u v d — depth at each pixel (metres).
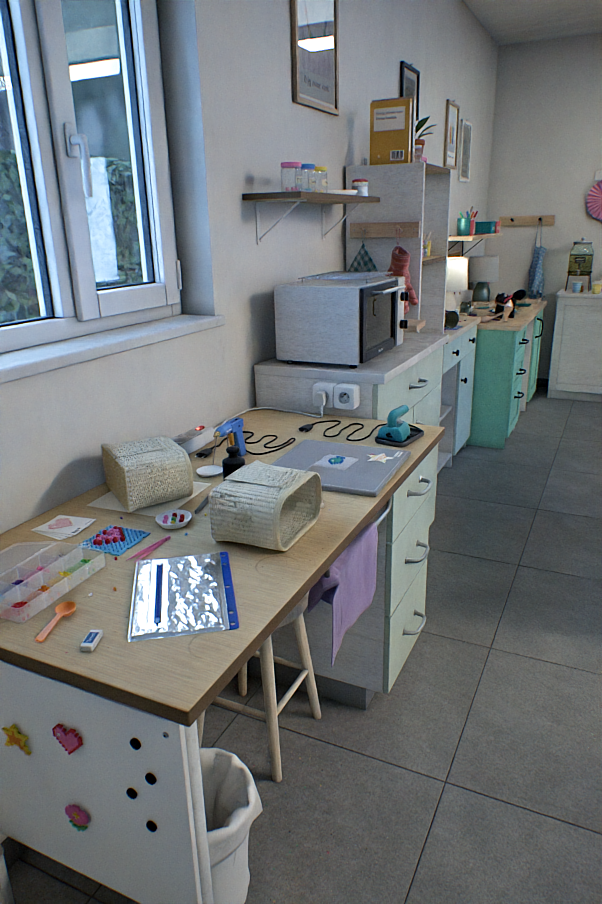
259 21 1.947
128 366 1.614
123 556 1.206
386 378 1.973
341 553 1.252
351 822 1.541
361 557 1.427
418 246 2.579
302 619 1.737
